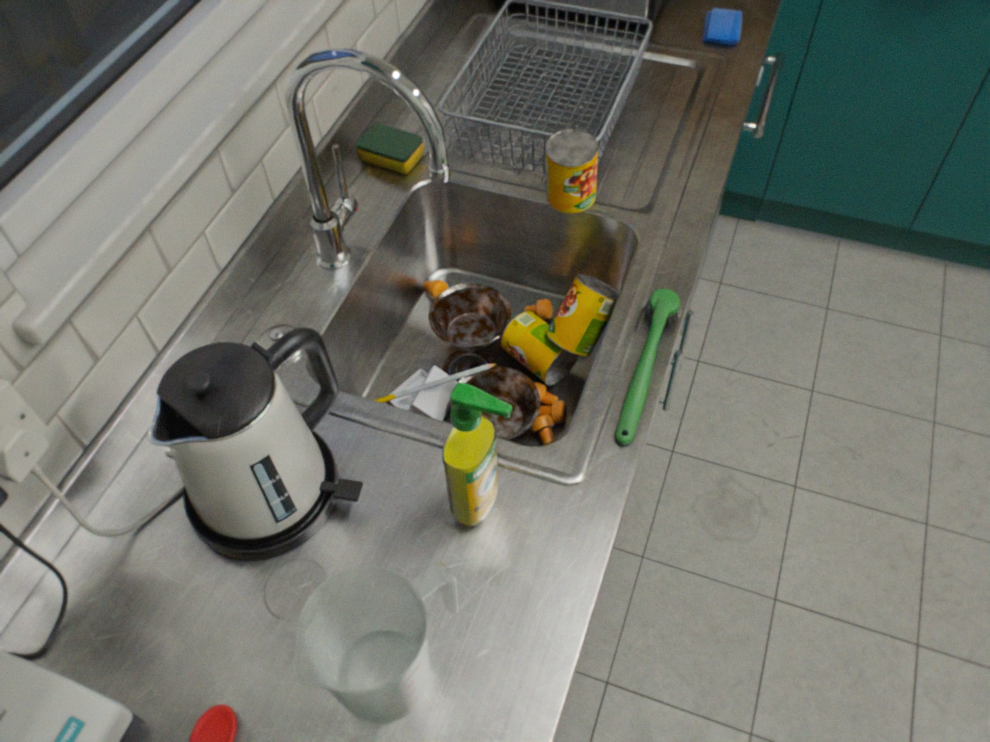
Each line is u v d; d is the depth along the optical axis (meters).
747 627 1.817
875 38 1.948
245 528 0.926
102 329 0.961
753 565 1.901
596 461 1.029
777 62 1.853
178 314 1.089
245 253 1.181
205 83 1.065
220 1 1.087
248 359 0.857
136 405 1.039
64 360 0.917
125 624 0.924
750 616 1.832
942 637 1.791
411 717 0.856
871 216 2.322
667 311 1.120
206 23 1.067
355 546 0.971
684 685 1.749
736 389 2.192
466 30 1.599
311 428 1.003
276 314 1.185
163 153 0.984
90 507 1.008
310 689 0.876
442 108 1.341
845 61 2.014
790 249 2.488
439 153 0.999
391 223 1.292
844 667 1.760
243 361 0.854
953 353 2.241
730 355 2.260
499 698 0.864
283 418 0.866
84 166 0.937
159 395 0.836
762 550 1.922
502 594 0.931
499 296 1.389
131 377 1.032
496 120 1.442
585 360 1.361
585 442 1.041
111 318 0.971
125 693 0.879
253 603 0.933
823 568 1.892
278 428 0.859
